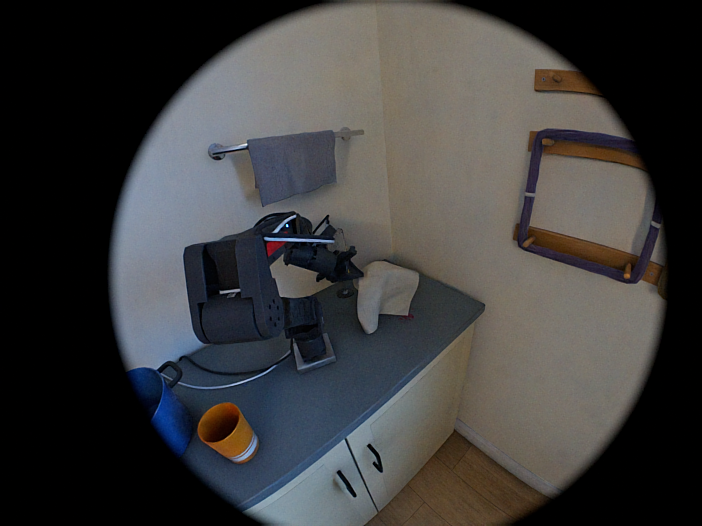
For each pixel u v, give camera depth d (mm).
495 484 971
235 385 511
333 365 551
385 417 560
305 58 549
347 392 490
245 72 476
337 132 622
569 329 599
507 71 465
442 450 1133
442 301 725
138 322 494
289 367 552
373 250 954
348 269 610
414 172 777
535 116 470
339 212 790
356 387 499
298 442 405
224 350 603
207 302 252
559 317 609
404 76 652
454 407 962
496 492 940
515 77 460
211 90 446
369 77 686
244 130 527
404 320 665
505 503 890
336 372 534
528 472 920
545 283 605
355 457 535
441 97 604
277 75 525
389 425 592
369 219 886
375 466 606
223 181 538
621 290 473
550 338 651
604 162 411
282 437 412
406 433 697
